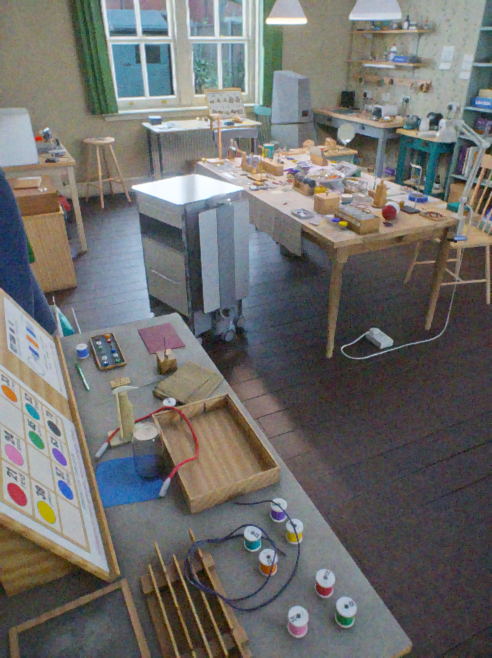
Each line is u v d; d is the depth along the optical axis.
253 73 5.887
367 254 4.147
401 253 4.166
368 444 2.213
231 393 1.314
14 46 4.725
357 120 5.469
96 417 1.231
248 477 1.006
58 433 1.057
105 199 5.556
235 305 2.782
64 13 4.772
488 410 2.414
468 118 4.610
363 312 3.274
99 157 5.113
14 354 1.137
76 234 4.581
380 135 5.244
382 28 5.448
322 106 6.388
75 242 4.394
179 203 2.421
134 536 0.938
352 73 6.267
